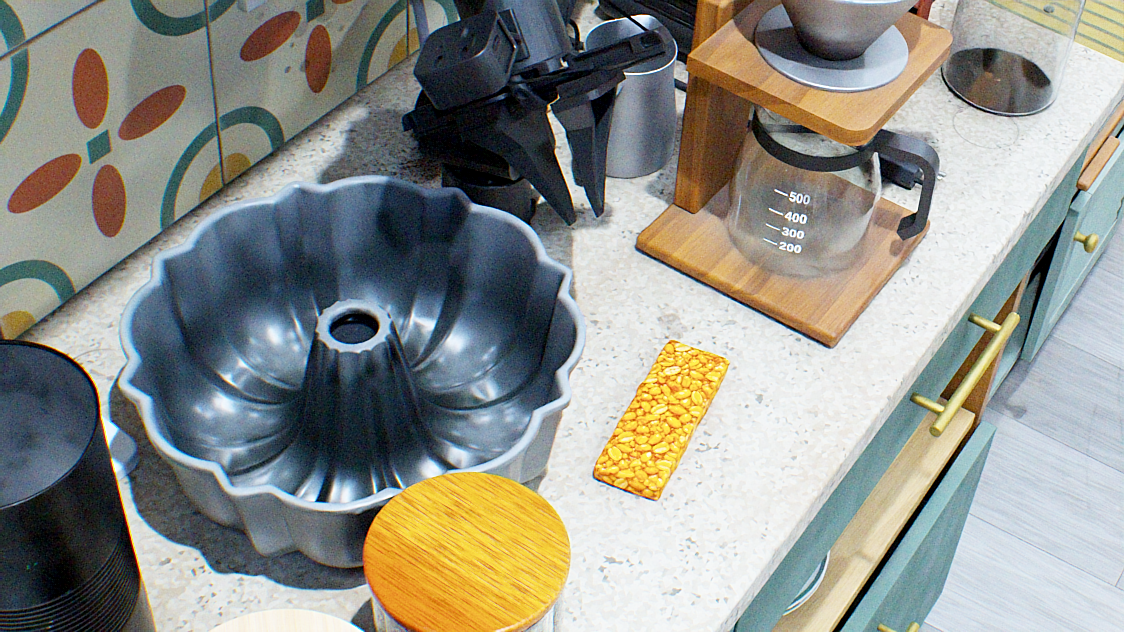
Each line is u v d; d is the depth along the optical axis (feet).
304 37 3.563
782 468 3.221
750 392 3.365
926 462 5.294
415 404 2.980
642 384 3.262
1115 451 7.358
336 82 3.752
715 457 3.209
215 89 3.344
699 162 3.593
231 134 3.455
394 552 2.401
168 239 3.356
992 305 4.432
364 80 3.858
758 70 3.276
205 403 2.990
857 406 3.393
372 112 3.820
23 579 2.131
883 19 3.188
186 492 2.688
